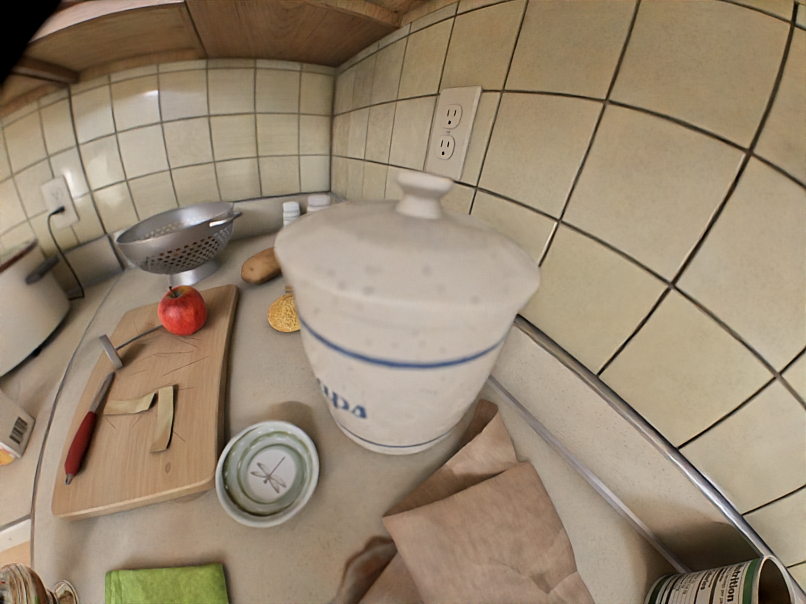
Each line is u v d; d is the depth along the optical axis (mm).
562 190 169
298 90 343
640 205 128
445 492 188
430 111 232
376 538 153
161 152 232
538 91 141
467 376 140
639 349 165
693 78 59
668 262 127
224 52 174
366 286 83
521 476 193
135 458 106
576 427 227
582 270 184
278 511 138
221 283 337
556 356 221
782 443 76
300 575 116
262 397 216
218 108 261
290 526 140
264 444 174
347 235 96
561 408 236
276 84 304
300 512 151
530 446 248
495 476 192
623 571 147
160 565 72
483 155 211
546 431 261
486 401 262
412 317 90
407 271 89
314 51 257
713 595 70
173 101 183
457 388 143
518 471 197
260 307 316
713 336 115
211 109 252
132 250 187
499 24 122
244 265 323
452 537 144
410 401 135
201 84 200
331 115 436
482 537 148
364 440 187
